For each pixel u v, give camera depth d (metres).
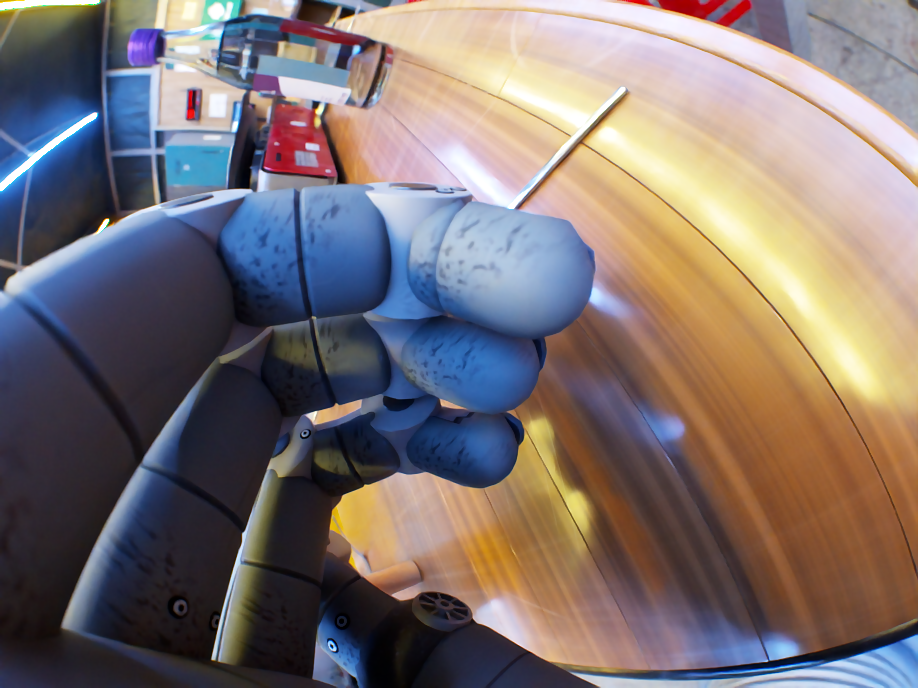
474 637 0.058
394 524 0.240
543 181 0.095
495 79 0.106
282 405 0.068
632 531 0.075
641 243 0.071
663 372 0.069
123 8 0.742
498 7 0.097
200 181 2.014
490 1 0.100
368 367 0.073
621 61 0.063
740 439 0.053
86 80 0.914
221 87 1.748
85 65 0.813
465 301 0.052
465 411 0.093
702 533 0.058
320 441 0.083
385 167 0.205
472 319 0.056
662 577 0.065
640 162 0.067
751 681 0.228
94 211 1.694
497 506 0.126
